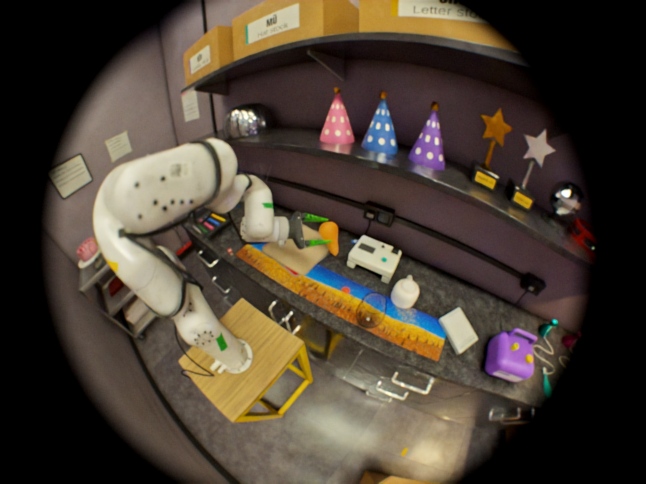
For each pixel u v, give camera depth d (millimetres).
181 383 1039
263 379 494
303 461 711
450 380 434
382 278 736
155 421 570
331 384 1169
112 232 169
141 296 217
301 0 222
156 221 168
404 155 485
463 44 156
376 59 414
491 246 565
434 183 379
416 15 165
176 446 515
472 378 407
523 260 480
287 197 1072
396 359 522
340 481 590
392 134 462
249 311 673
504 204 324
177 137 1421
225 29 368
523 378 289
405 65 394
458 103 382
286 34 309
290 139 589
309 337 847
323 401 1071
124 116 856
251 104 635
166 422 645
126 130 936
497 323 534
